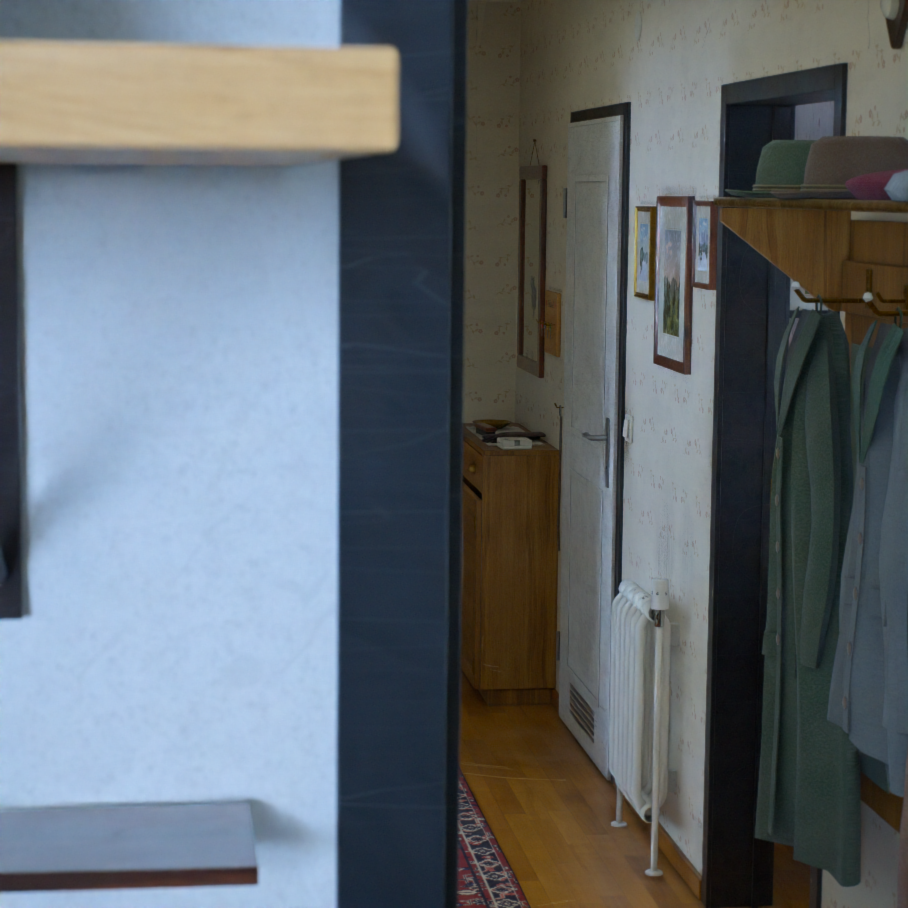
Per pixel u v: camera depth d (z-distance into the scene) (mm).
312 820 1002
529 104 8098
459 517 1025
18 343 947
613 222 6478
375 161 959
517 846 5973
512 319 8428
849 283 4228
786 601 4151
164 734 988
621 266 6436
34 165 950
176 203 960
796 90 4650
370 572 981
